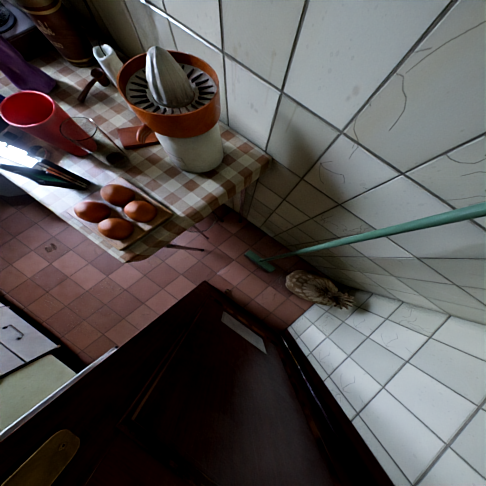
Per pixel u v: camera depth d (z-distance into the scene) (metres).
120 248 0.330
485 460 0.301
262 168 0.406
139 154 0.372
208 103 0.214
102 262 1.057
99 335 1.002
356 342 0.664
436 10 0.126
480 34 0.123
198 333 0.501
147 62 0.189
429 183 0.232
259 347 0.690
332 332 0.792
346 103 0.212
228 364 0.460
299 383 0.617
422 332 0.540
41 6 0.296
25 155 0.270
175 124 0.223
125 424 0.204
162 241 0.373
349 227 0.450
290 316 1.079
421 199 0.259
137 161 0.369
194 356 0.403
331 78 0.199
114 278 1.048
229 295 1.075
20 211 1.069
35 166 0.268
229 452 0.262
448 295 0.438
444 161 0.201
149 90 0.229
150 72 0.194
